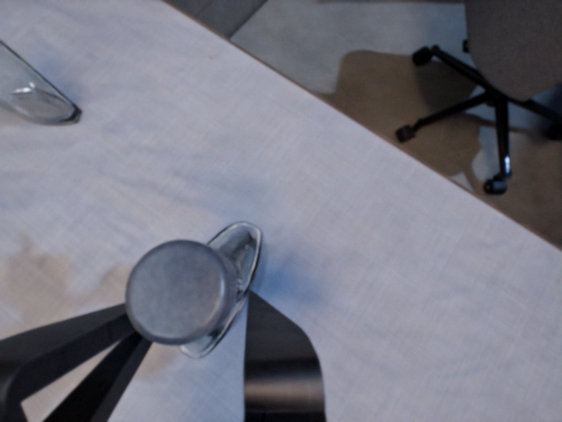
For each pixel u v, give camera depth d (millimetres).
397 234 262
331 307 246
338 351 237
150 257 84
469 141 1129
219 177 272
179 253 85
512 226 266
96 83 294
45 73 295
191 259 85
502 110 994
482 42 685
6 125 280
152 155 276
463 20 1274
